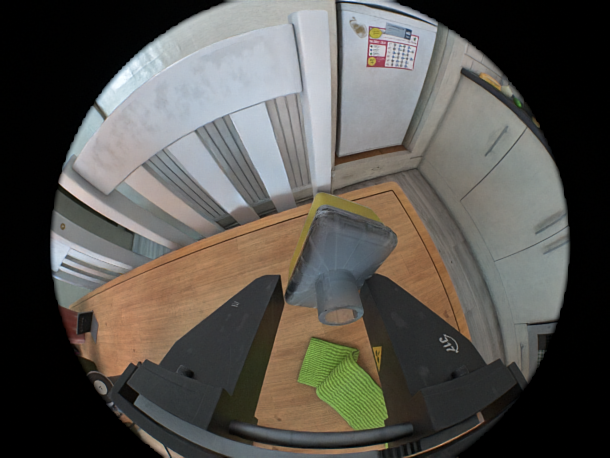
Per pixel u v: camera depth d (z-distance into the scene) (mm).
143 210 228
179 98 108
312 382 171
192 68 86
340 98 637
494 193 610
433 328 52
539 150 222
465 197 838
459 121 626
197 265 247
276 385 175
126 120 88
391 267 219
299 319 206
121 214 175
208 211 830
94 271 238
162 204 223
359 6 193
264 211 1147
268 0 134
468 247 923
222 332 57
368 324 80
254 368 51
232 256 247
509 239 579
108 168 116
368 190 273
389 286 82
